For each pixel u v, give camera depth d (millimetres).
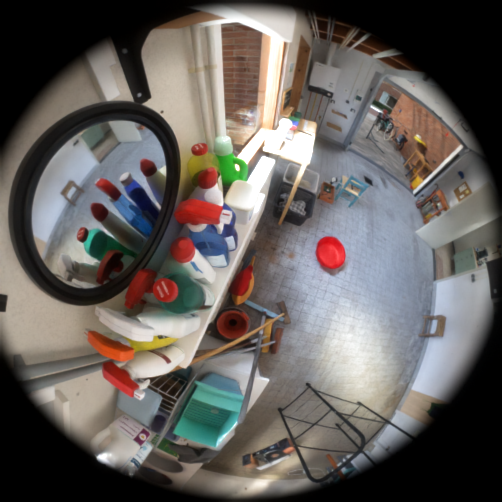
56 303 139
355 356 1454
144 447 165
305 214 2019
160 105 193
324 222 2049
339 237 1983
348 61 754
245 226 555
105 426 180
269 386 1387
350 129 2175
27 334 65
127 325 175
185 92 216
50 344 108
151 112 164
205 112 294
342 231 2013
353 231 2019
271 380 1417
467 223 839
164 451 381
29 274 74
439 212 1650
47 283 106
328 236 1833
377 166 2644
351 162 2559
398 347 1398
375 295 1719
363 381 1282
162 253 489
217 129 397
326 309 1692
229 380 676
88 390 174
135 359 237
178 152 300
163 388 513
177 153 299
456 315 833
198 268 327
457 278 1047
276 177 2280
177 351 382
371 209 2171
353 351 1483
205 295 343
